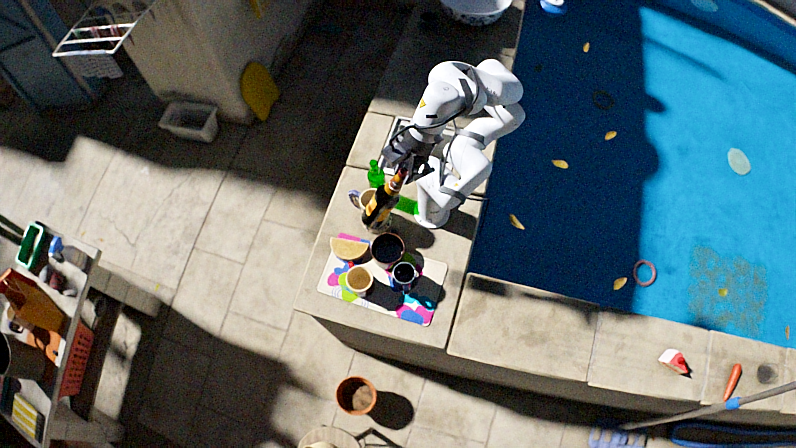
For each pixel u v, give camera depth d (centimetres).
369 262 156.3
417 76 187.2
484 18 185.4
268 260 253.6
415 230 160.8
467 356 144.5
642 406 186.3
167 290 247.5
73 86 275.3
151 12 176.8
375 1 334.4
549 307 149.4
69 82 275.0
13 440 202.2
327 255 158.0
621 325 146.0
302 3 301.5
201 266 252.9
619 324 146.2
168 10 190.1
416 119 97.1
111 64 163.8
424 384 227.1
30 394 144.5
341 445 177.3
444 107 91.4
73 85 274.1
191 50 221.6
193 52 223.2
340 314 150.2
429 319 148.6
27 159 295.1
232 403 223.1
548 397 222.1
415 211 162.3
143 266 253.5
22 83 265.1
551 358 142.9
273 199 268.0
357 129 285.2
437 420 219.7
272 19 269.8
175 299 245.4
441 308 150.3
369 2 334.1
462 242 158.7
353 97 295.4
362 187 167.5
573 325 146.8
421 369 229.8
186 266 253.4
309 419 220.5
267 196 269.0
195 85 256.4
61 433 155.8
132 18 180.9
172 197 271.3
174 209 267.9
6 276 145.8
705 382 136.3
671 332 144.0
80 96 294.9
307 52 314.1
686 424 207.0
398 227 161.3
